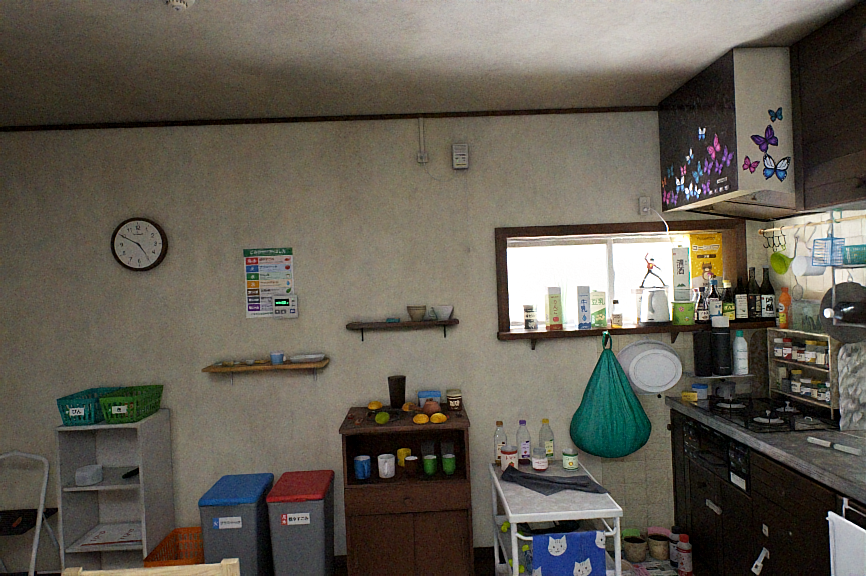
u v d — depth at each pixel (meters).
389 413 2.805
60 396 2.970
